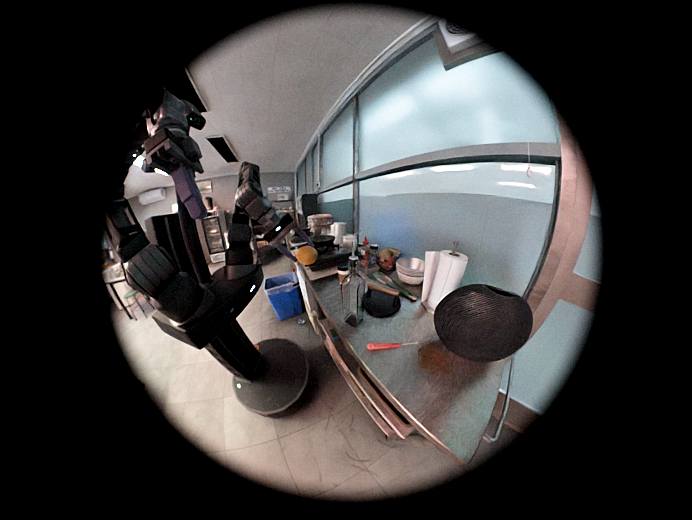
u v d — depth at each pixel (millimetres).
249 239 491
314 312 947
